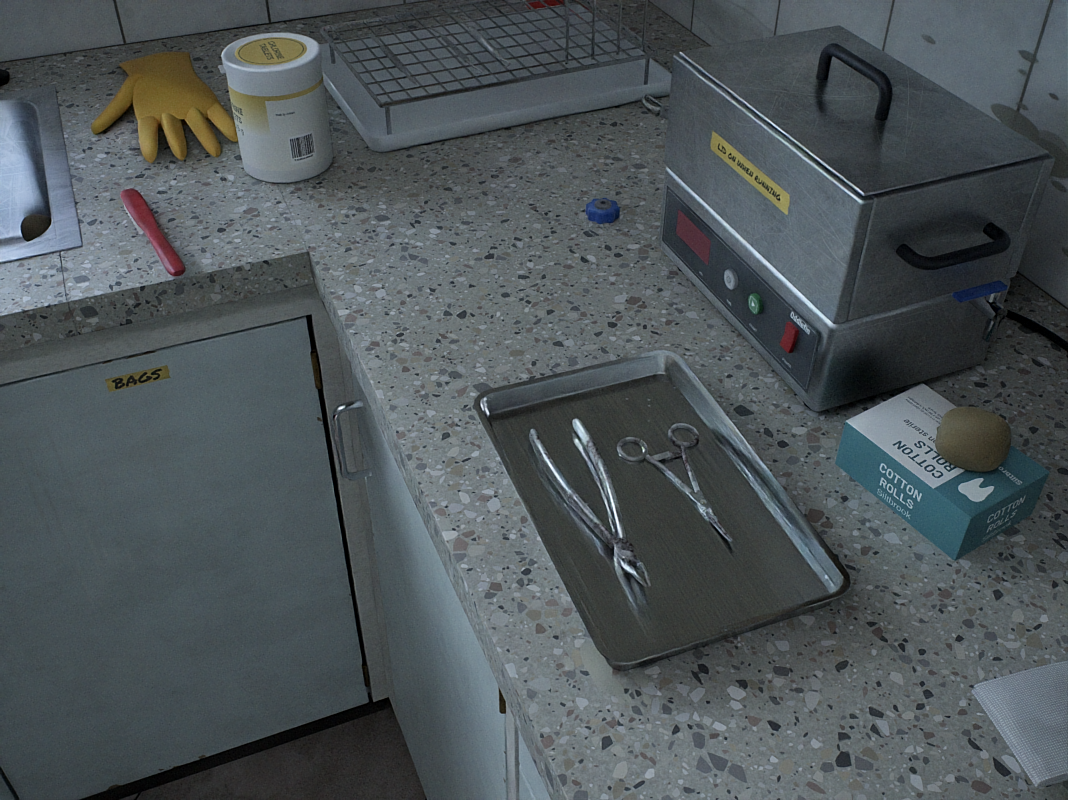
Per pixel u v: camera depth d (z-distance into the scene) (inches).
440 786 51.45
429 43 57.85
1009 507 30.10
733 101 33.89
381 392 35.68
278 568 53.33
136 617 51.58
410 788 63.20
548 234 43.32
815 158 30.82
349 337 38.04
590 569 29.69
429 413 34.88
